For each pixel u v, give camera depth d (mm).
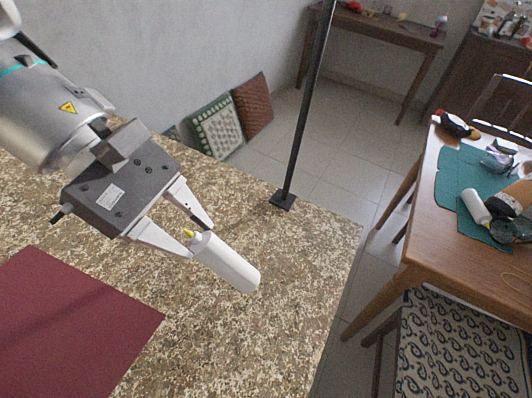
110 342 465
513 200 763
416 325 824
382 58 2922
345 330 1204
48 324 470
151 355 463
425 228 767
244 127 2115
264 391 450
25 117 258
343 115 2717
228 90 1948
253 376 462
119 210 303
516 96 1349
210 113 1729
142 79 1263
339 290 592
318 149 2261
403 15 2512
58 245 572
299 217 717
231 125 1898
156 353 465
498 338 864
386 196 1982
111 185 304
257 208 718
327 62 3202
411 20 2616
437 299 928
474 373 789
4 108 252
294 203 749
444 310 904
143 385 433
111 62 1097
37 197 645
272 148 2182
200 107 1742
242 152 2093
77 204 286
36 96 261
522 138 1404
